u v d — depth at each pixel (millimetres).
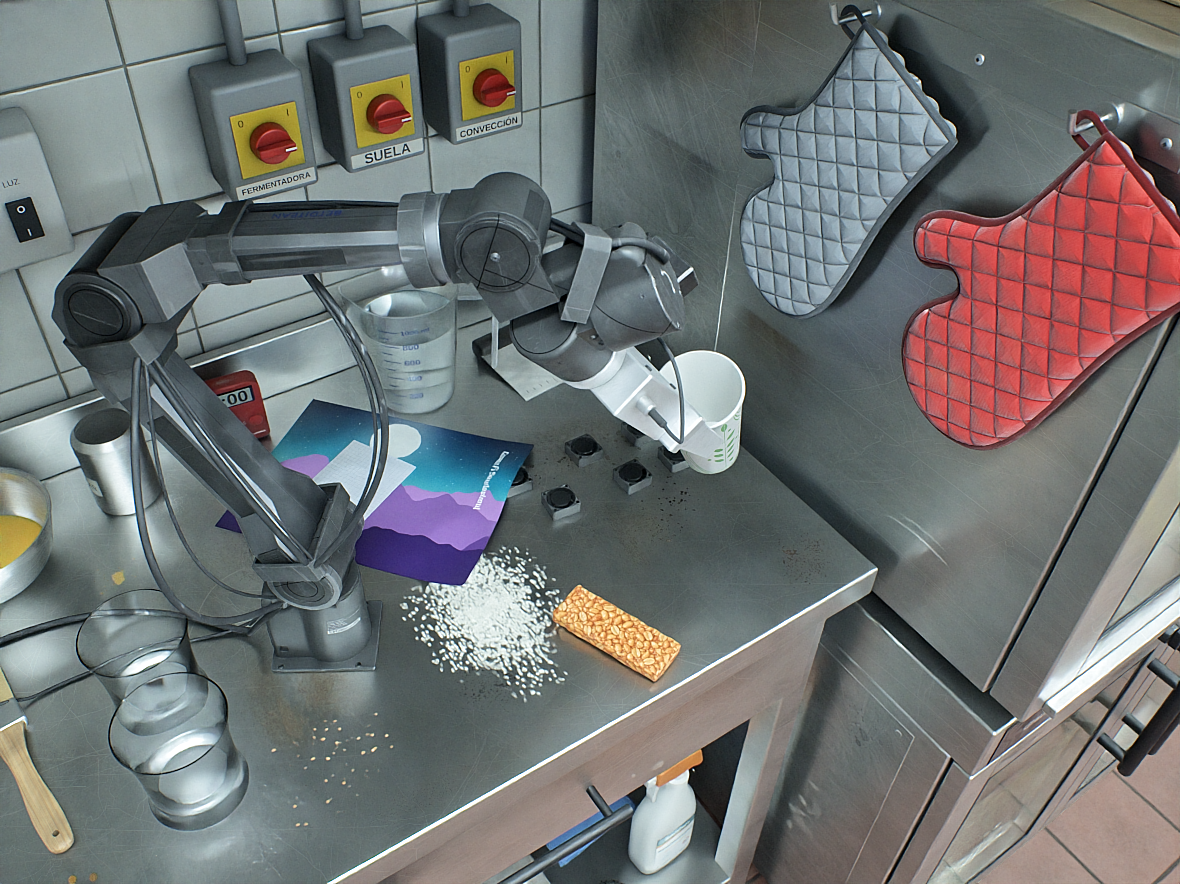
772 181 942
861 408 989
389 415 1180
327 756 855
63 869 774
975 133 762
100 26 882
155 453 685
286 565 807
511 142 1209
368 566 1010
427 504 1075
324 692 902
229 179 961
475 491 1083
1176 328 683
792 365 1057
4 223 863
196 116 979
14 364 1017
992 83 730
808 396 1053
